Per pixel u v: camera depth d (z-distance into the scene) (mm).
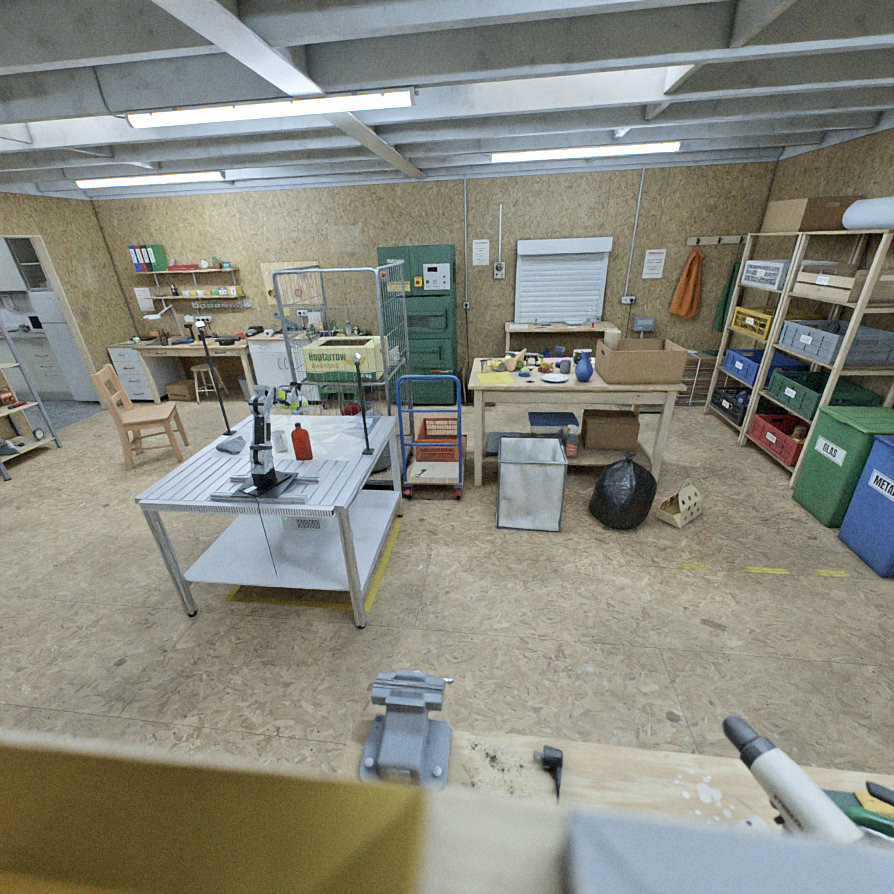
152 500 1977
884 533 2406
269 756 1689
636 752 840
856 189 3285
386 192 4789
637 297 4943
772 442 3526
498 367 3338
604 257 4728
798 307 3894
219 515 3238
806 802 561
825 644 2054
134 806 128
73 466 4081
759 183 4333
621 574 2526
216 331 5781
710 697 1840
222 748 1722
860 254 3196
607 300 4997
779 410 4123
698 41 1760
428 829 133
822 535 2782
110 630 2283
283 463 2263
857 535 2594
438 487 3495
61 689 1982
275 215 5041
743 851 112
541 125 2888
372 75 1945
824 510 2861
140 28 1499
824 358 2991
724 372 4292
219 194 5016
